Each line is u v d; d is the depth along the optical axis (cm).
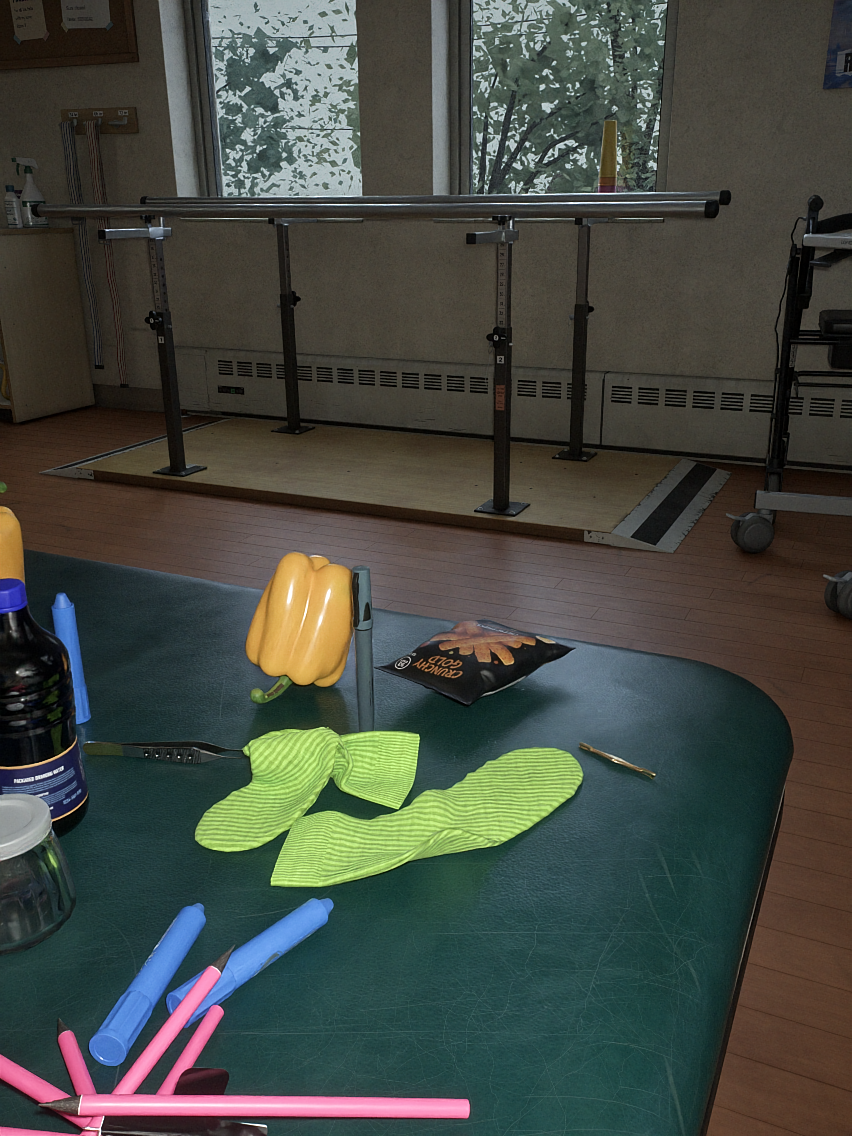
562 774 70.6
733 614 232.2
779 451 291.6
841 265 331.5
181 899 59.5
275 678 86.2
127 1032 47.9
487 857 62.8
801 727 182.5
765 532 269.0
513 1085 46.7
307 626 79.9
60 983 53.2
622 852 63.1
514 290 378.2
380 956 54.7
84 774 66.2
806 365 345.1
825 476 346.7
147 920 57.8
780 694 194.6
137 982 50.5
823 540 282.0
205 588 106.9
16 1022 50.7
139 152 425.5
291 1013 50.9
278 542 283.9
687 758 73.3
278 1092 46.4
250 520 303.8
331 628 80.3
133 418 448.9
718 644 216.6
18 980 53.3
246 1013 50.9
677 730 77.0
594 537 280.2
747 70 325.4
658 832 65.0
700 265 348.9
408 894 59.5
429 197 347.9
